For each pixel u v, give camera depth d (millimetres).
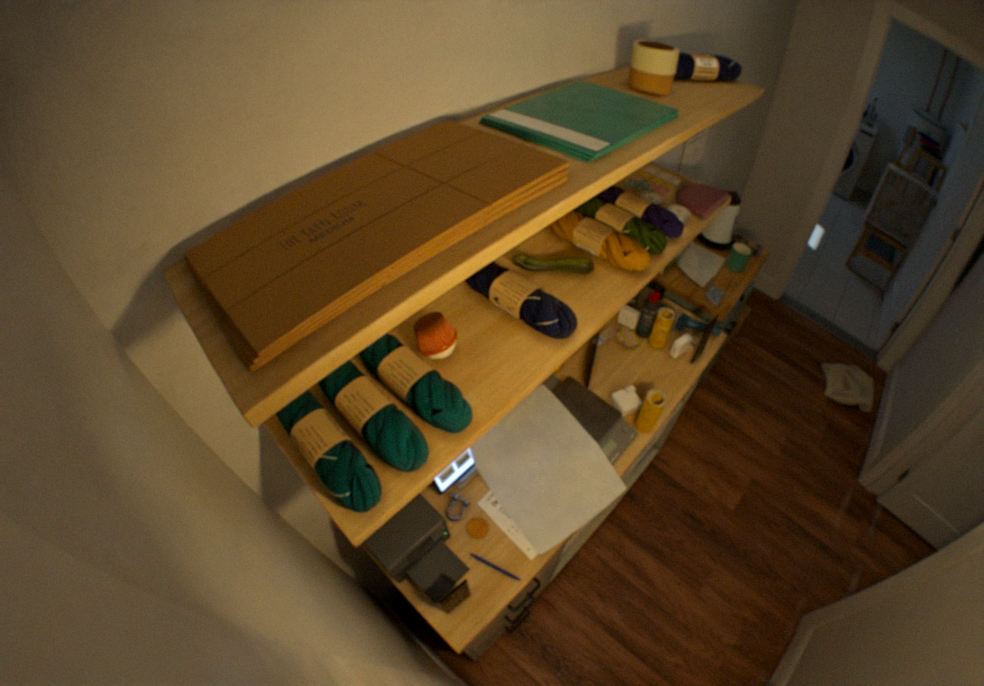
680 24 1013
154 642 134
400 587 977
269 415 359
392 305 413
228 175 482
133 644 119
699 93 829
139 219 423
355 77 531
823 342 2594
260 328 371
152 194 421
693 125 698
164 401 553
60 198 335
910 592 950
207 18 353
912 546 1671
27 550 93
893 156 3575
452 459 684
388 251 432
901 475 1706
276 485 856
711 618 1632
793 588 1662
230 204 506
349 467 606
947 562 825
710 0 1050
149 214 430
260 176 516
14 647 59
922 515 1639
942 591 785
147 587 192
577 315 861
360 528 606
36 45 224
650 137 654
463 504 1110
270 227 476
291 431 651
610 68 915
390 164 558
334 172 554
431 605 950
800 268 3092
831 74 1764
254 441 751
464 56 633
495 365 789
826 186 2154
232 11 367
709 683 1459
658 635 1612
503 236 477
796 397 2329
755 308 2804
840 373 2384
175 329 532
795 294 2896
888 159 3643
